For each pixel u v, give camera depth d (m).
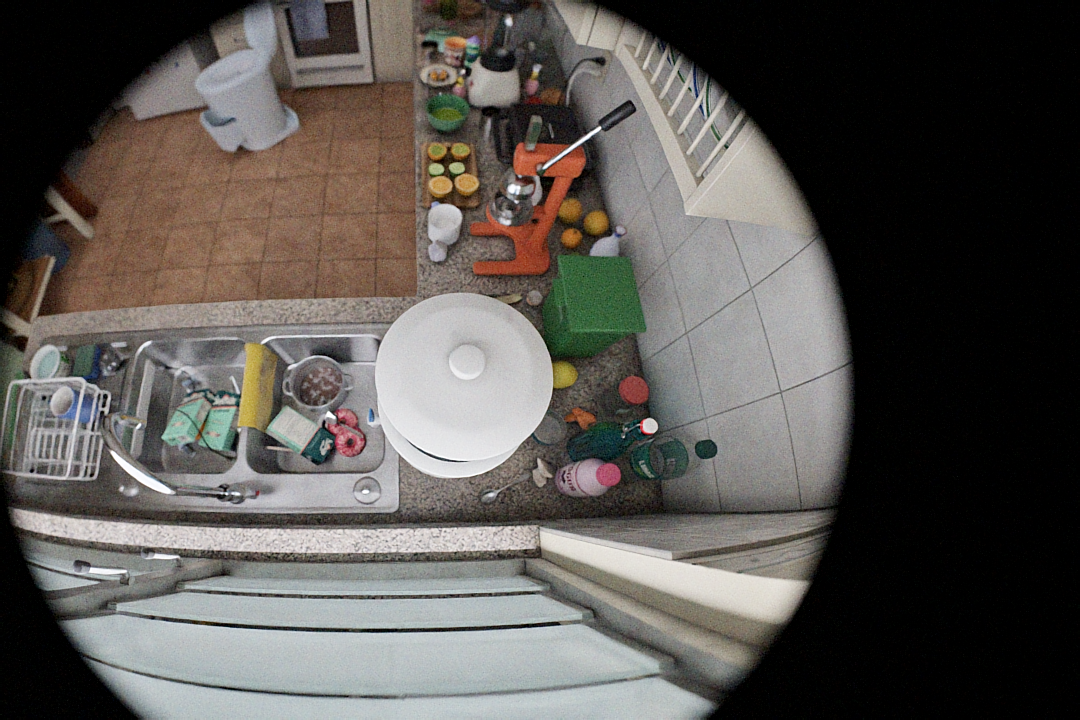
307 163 2.335
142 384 1.016
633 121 0.931
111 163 2.395
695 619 0.266
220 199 2.258
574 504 0.895
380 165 2.327
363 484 0.896
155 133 2.467
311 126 2.438
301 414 1.127
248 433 0.939
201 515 0.881
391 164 2.329
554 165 0.760
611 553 0.413
